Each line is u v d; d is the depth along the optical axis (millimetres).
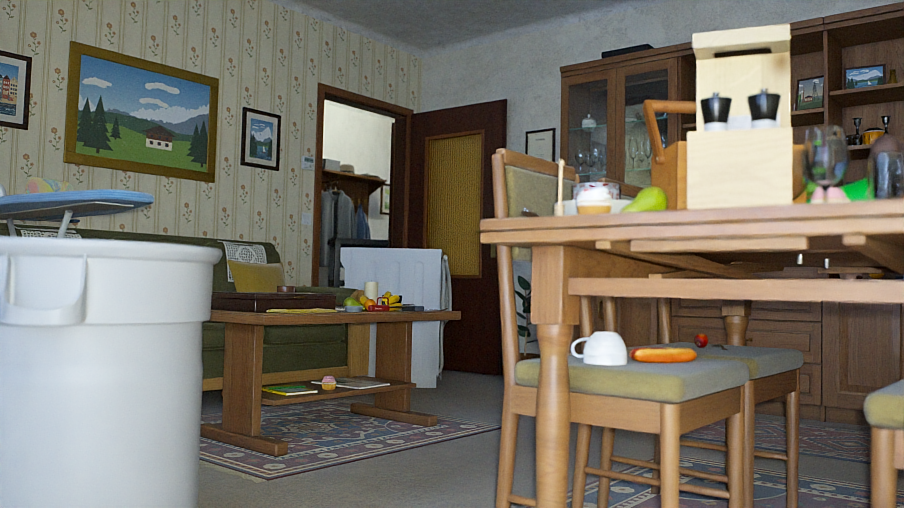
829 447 3049
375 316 3013
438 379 5132
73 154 3952
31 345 1315
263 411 3636
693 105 1609
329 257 7205
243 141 4787
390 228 6282
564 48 5300
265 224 4935
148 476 1407
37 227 3722
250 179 4847
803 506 2185
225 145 4704
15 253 1297
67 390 1322
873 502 1158
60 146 3917
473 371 5473
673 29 4781
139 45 4264
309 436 3065
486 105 5524
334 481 2396
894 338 3501
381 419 3500
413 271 4722
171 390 1456
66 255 1312
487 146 5500
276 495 2218
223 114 4695
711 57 1362
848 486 2421
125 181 4193
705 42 1305
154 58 4336
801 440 3191
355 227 7731
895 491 1148
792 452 2055
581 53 5209
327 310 2875
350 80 5540
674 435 1373
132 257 1368
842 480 2527
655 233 1213
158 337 1432
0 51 3673
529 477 2505
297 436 3059
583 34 5206
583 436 1891
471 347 5495
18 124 3738
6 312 1252
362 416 3568
